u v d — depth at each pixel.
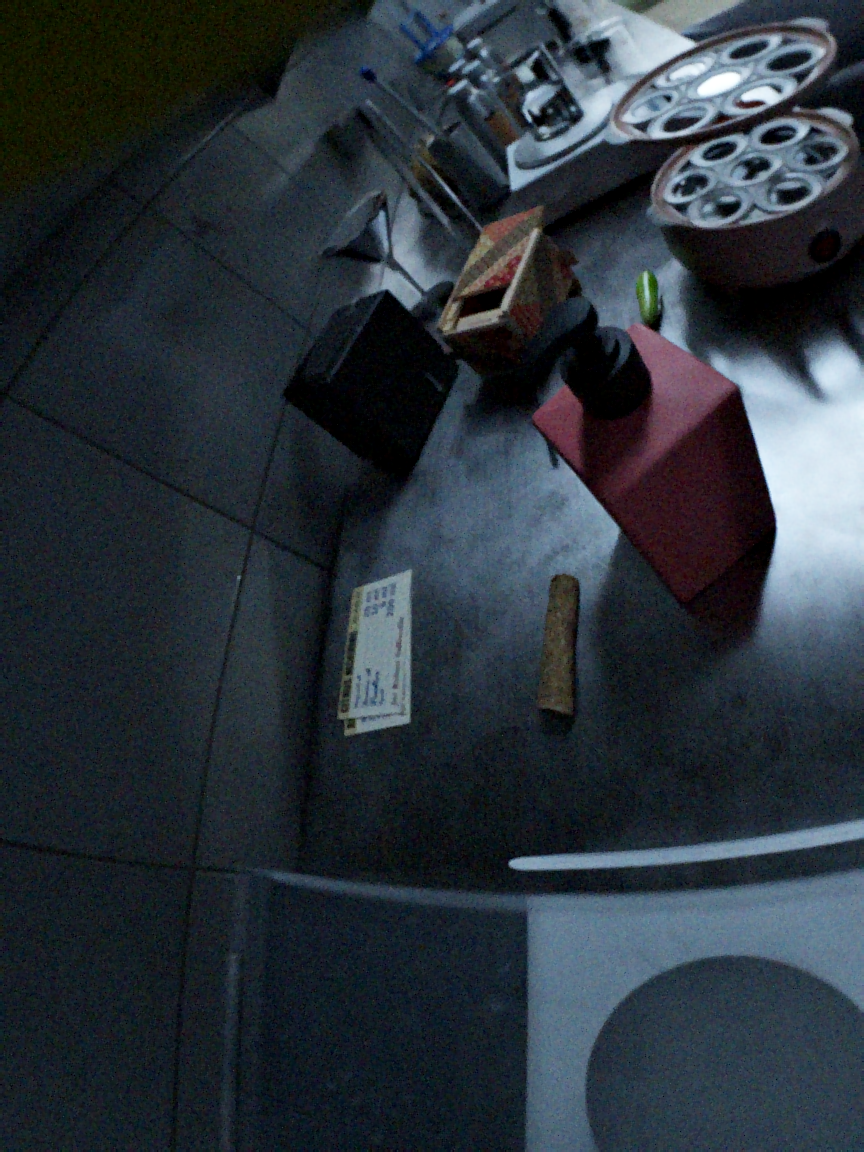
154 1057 0.267
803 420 0.281
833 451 0.262
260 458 0.516
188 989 0.308
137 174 0.456
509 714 0.348
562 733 0.317
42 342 0.350
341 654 0.489
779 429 0.291
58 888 0.269
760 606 0.265
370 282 0.779
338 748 0.442
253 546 0.483
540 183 0.495
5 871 0.247
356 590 0.507
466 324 0.452
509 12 0.796
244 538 0.477
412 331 0.497
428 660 0.415
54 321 0.361
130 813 0.326
